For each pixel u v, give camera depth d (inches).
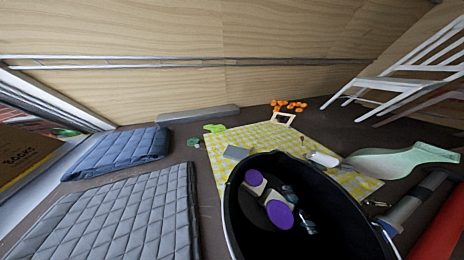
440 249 10.60
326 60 41.95
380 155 15.76
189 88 32.38
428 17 38.76
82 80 22.58
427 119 36.30
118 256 11.02
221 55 27.60
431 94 34.23
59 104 23.47
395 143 26.85
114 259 10.85
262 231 12.77
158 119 32.88
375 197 16.19
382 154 15.67
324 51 37.84
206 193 16.86
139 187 17.15
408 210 13.49
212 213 14.61
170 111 37.30
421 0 33.69
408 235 12.62
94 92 25.10
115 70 23.02
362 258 7.14
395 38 44.69
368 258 6.95
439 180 16.88
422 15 39.04
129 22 18.29
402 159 14.29
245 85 38.80
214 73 31.04
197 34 22.56
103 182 18.54
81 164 17.70
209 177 19.21
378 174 16.23
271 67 35.99
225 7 20.62
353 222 8.66
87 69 21.43
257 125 34.97
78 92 24.08
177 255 10.83
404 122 36.10
